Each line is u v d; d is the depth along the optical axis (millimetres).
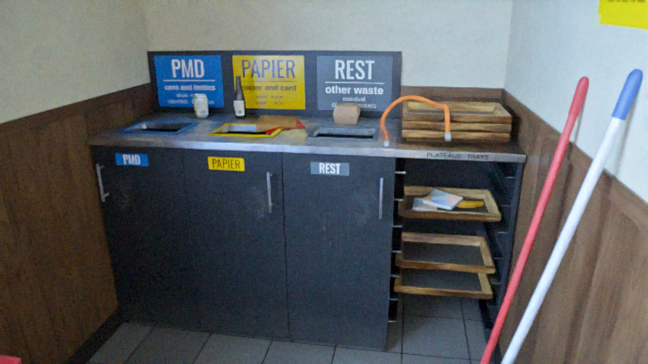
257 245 2006
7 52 1529
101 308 2121
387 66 2209
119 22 2146
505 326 1888
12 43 1547
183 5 2291
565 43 1321
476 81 2182
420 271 2218
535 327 1476
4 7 1501
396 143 1848
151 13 2330
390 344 2149
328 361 2044
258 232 1985
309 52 2251
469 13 2091
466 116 1804
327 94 2300
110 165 1999
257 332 2160
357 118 2150
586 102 1148
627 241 898
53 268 1804
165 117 2356
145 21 2349
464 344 2140
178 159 1935
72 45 1845
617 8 978
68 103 1845
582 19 1190
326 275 1999
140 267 2151
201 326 2205
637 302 842
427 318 2334
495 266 2033
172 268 2122
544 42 1533
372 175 1819
